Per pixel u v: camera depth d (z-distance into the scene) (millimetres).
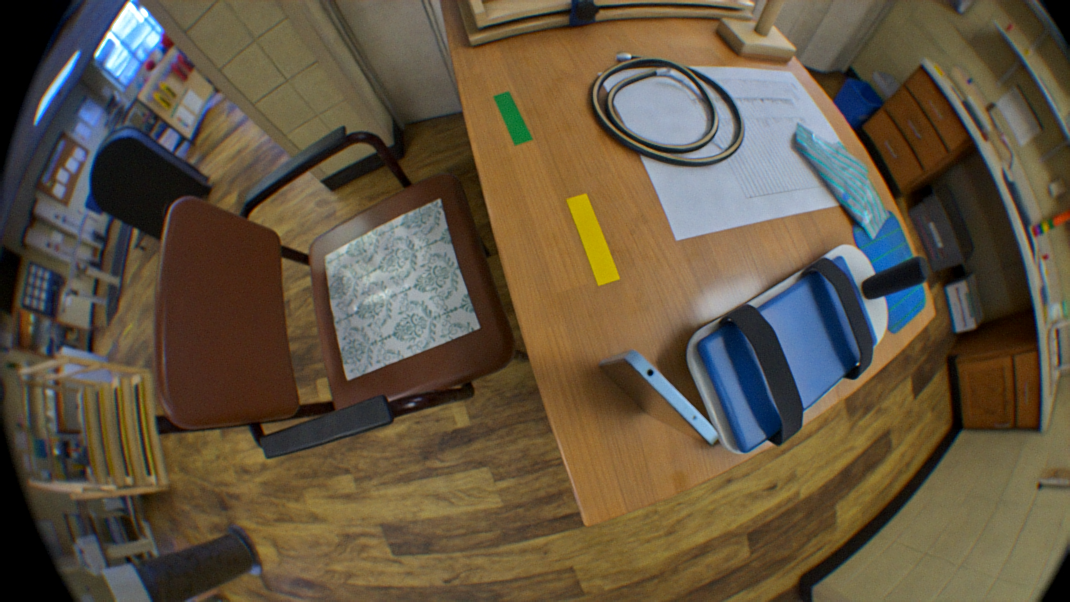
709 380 282
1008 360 445
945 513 455
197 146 1556
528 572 884
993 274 697
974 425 639
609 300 339
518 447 994
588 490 296
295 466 975
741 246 348
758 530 874
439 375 595
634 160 378
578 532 918
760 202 361
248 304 426
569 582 869
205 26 290
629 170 374
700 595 822
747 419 257
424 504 950
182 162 1090
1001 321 630
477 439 1003
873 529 742
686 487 291
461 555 902
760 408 258
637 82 411
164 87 943
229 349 357
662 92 406
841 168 360
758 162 375
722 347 273
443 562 894
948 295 989
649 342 328
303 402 1039
